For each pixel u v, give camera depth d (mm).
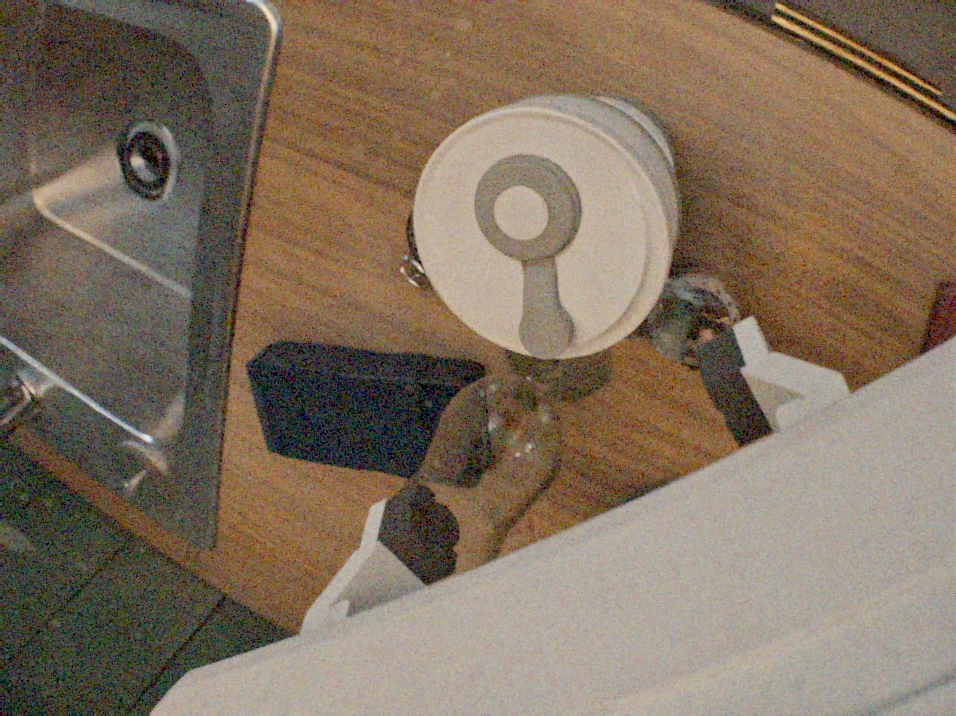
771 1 1051
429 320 450
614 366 419
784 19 407
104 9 426
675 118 343
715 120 335
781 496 104
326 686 133
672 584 105
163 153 684
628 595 108
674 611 101
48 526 669
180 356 692
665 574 107
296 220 452
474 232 270
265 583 646
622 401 427
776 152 331
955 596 76
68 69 681
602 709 96
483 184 254
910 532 85
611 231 249
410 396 442
